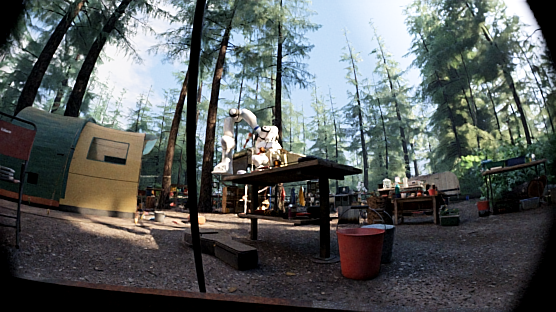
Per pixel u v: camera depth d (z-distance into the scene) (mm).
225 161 1938
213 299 250
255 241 2073
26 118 2147
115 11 5892
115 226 2090
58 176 2317
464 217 2543
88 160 2833
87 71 5520
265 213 2029
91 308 181
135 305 217
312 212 1638
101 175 2924
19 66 5689
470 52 12152
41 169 2131
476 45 10759
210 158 7639
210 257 1378
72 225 1570
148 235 1911
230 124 2056
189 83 268
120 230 1907
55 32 4420
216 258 1366
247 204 7562
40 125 2344
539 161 1515
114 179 3063
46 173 2180
